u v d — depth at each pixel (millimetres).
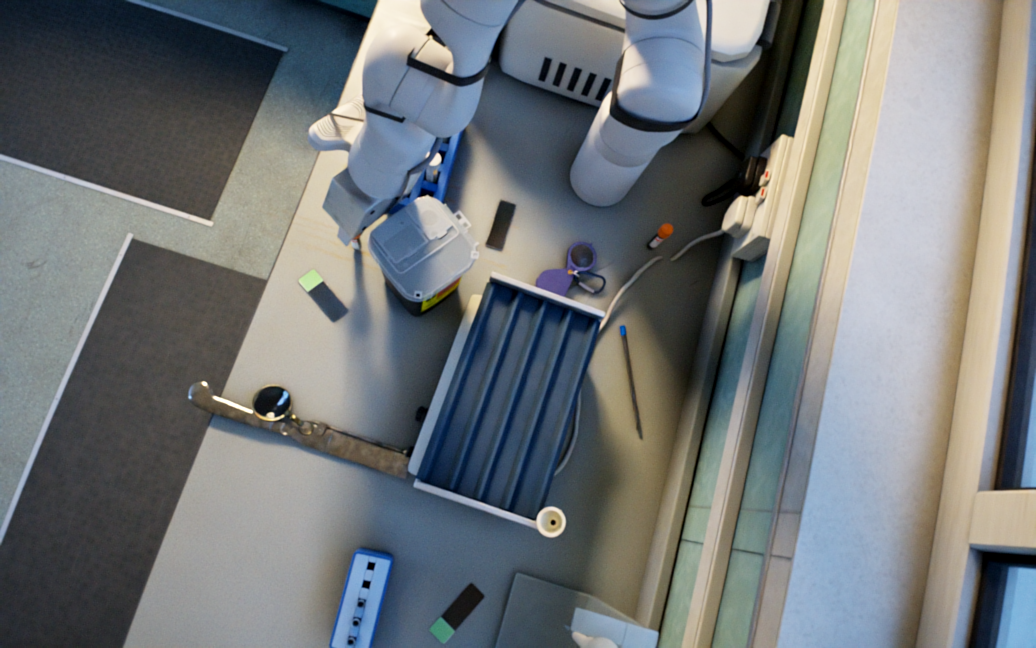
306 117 2063
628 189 1102
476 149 1134
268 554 972
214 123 2023
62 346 1850
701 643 804
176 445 1831
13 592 1711
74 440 1804
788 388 819
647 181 1159
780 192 983
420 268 1078
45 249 1896
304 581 970
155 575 949
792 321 863
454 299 1078
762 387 877
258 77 2069
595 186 1078
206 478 983
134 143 1983
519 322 972
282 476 995
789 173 970
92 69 2013
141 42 2048
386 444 1021
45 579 1727
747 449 858
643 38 844
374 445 1015
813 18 1136
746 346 921
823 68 985
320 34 2123
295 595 965
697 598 832
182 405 1854
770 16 997
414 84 659
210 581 956
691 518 974
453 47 627
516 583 1003
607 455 1056
